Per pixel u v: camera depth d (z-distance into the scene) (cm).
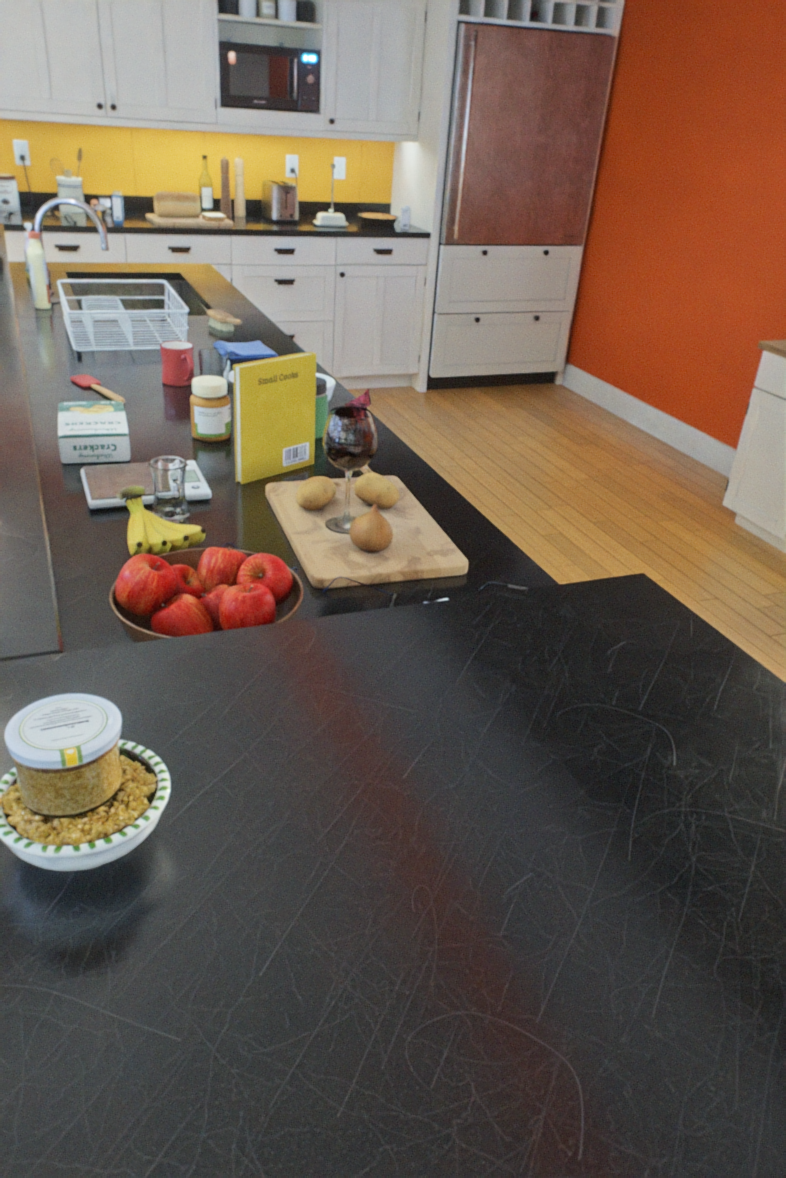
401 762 88.7
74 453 182.7
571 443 490.5
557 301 555.2
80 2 434.4
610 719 97.1
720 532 398.9
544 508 410.4
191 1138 56.7
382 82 497.0
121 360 250.8
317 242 496.4
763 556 379.9
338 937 70.2
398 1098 59.6
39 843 70.2
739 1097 61.3
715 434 466.7
